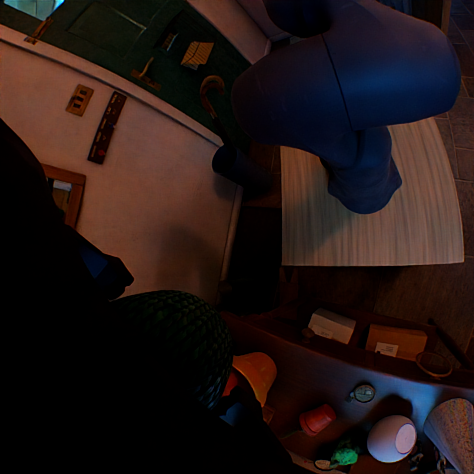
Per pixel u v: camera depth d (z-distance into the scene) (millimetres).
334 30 108
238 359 346
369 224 407
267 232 1381
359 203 380
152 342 58
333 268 1082
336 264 443
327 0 95
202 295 1369
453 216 285
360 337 786
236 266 1503
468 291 589
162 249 1075
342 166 245
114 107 716
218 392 69
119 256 875
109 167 778
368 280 950
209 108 799
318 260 471
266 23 1376
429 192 324
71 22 389
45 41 346
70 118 582
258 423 55
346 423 275
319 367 345
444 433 117
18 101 370
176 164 1071
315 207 494
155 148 949
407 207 355
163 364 55
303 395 349
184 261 1211
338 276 1057
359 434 249
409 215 351
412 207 348
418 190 341
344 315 855
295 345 386
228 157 1249
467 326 551
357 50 101
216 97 1223
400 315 810
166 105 922
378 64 98
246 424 57
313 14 125
